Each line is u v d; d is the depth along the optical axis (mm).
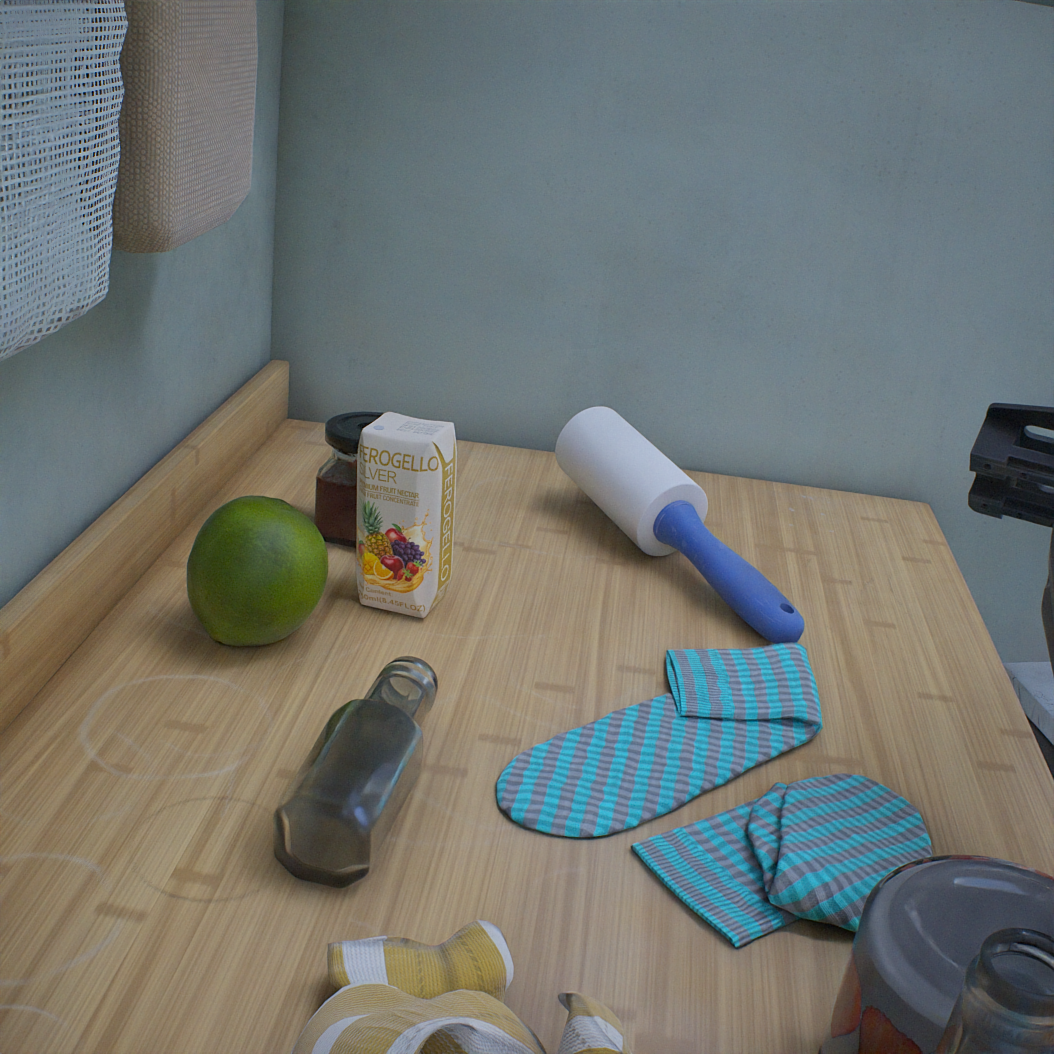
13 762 511
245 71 596
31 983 398
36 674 557
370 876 472
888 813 531
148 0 490
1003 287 843
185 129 535
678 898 477
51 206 441
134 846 472
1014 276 839
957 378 873
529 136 843
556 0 805
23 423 549
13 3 389
